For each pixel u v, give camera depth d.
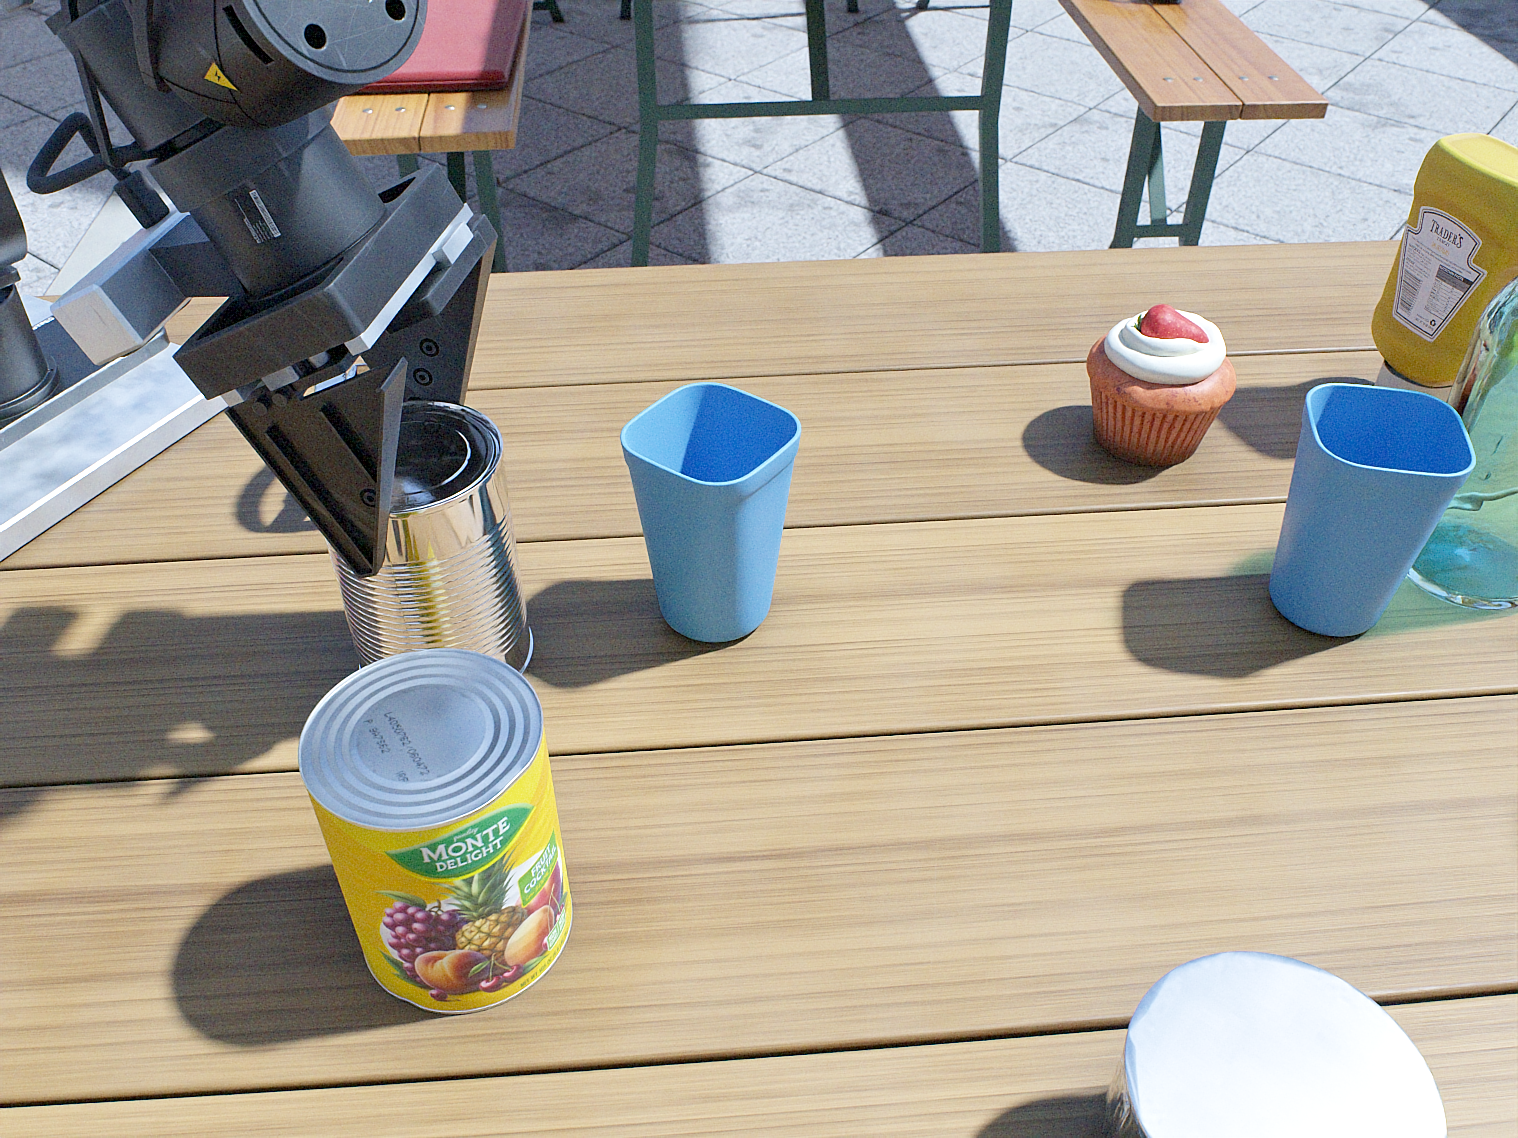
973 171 2.874
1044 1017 0.446
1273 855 0.497
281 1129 0.416
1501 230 0.626
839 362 0.765
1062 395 0.738
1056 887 0.487
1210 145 2.186
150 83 0.378
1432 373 0.686
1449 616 0.598
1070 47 3.480
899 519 0.655
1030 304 0.816
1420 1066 0.359
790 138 3.013
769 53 3.443
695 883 0.489
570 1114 0.421
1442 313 0.671
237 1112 0.421
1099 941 0.469
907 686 0.566
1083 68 3.359
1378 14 3.704
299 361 0.426
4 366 0.668
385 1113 0.421
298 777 0.528
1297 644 0.585
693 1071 0.432
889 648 0.584
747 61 3.398
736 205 2.748
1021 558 0.630
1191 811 0.513
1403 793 0.519
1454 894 0.482
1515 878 0.488
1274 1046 0.364
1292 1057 0.362
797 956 0.465
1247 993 0.377
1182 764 0.532
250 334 0.422
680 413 0.567
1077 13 2.259
